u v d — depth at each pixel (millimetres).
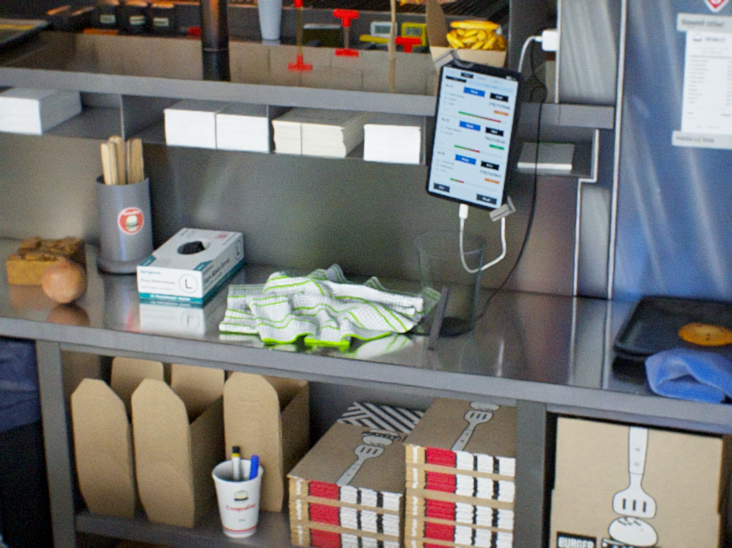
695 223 2498
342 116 2706
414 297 2568
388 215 2661
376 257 2695
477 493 2395
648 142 2478
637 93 2457
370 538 2483
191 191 2768
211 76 2717
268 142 2688
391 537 2469
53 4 5177
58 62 2841
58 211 2872
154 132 2834
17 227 2913
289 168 2691
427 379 2324
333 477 2493
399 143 2618
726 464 2341
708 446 2237
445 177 2479
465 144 2446
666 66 2428
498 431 2445
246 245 2769
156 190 2790
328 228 2706
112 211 2696
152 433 2523
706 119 2435
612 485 2310
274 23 4870
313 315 2494
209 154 2731
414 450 2406
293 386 2699
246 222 2753
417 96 2571
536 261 2602
